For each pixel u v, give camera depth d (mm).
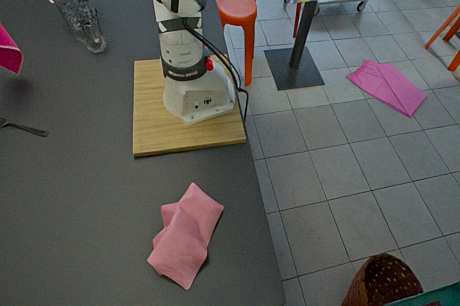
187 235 578
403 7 2865
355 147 1871
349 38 2509
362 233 1560
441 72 2368
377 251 1514
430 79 2308
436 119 2074
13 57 773
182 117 760
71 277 559
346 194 1680
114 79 847
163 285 566
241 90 833
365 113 2042
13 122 736
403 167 1820
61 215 621
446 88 2266
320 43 2430
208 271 587
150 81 833
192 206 622
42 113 759
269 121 1923
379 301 1381
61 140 720
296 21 2340
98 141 729
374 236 1557
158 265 551
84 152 708
